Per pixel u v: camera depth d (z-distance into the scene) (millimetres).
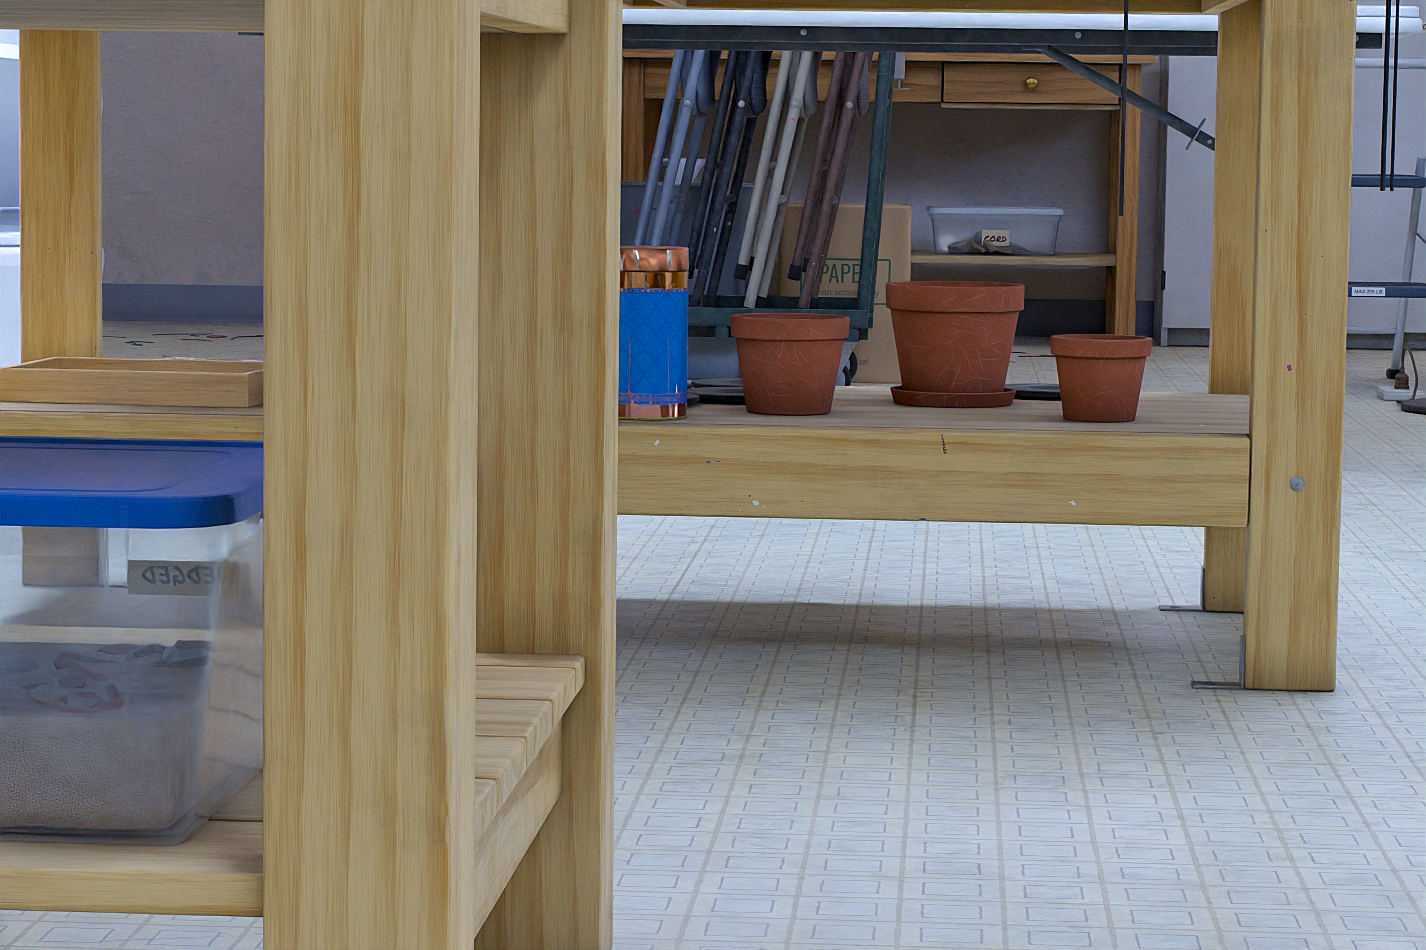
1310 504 3431
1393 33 5322
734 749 3087
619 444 3472
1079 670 3566
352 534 1536
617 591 4124
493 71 2192
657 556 4464
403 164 1518
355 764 1546
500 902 2244
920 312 3729
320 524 1536
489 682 2111
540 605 2223
